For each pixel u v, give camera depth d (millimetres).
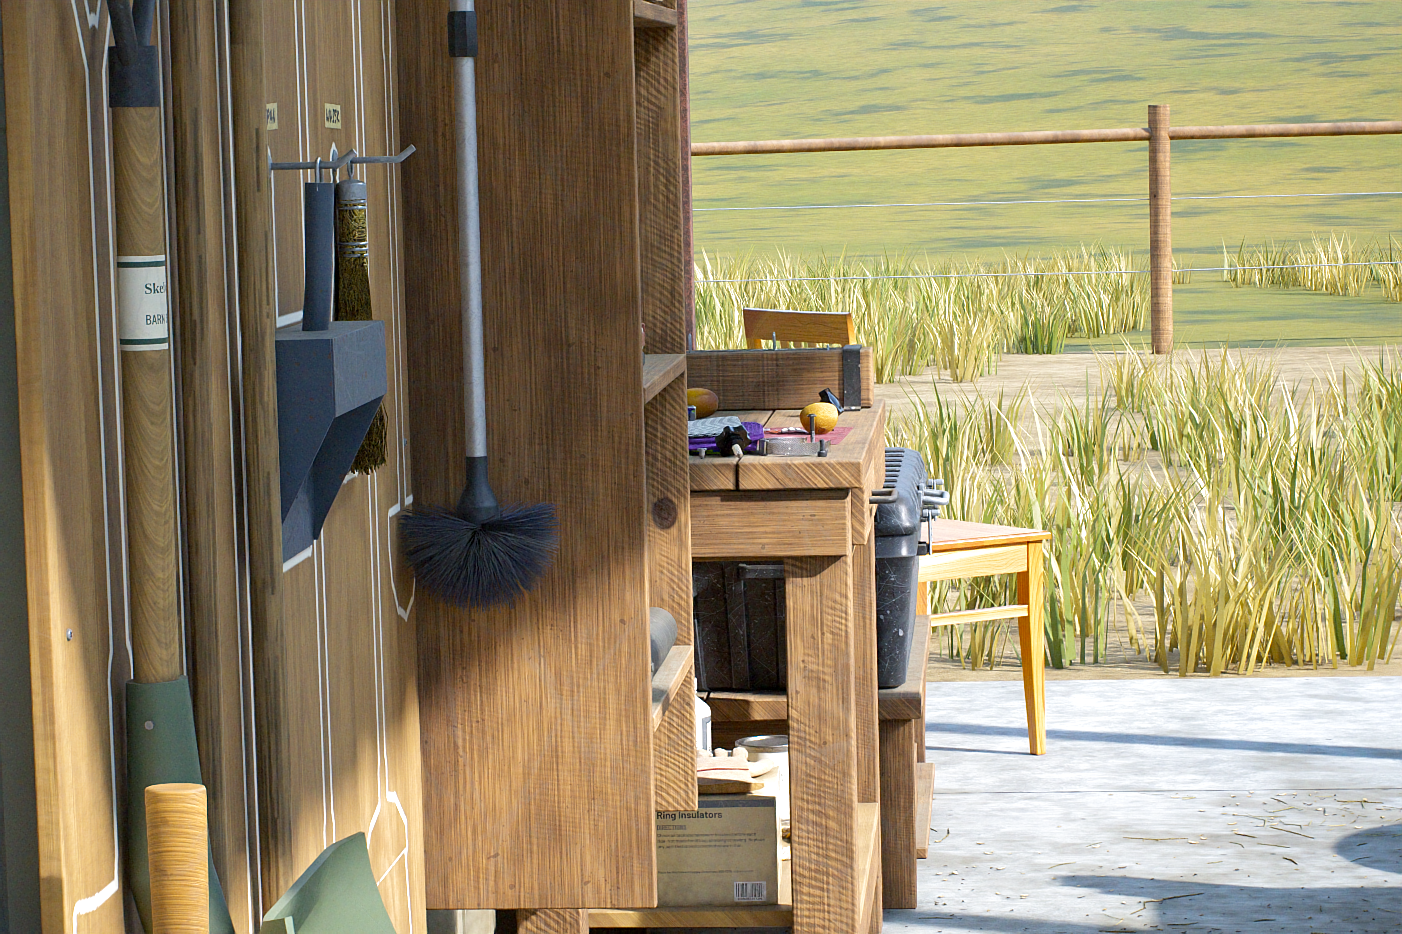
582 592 4086
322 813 3496
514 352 4065
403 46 4040
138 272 2656
